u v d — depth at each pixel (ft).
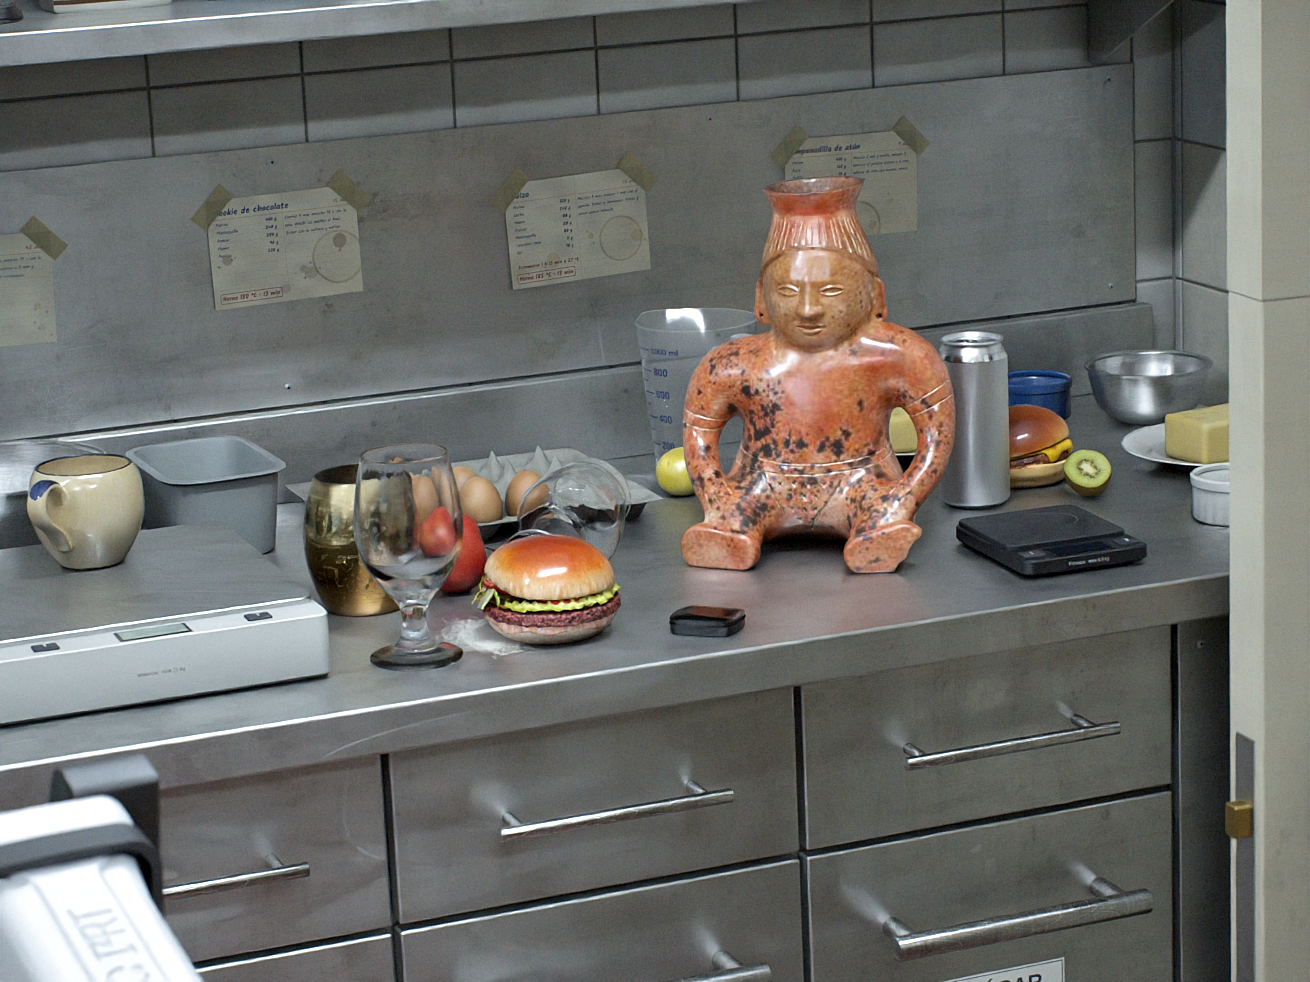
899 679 9.339
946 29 11.436
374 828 8.846
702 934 9.275
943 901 9.541
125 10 9.828
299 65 10.629
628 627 9.276
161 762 8.485
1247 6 6.123
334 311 10.823
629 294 11.190
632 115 11.062
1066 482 10.642
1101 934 9.763
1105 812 9.681
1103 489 10.394
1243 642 6.432
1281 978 6.536
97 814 3.605
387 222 10.827
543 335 11.107
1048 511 10.010
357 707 8.673
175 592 9.088
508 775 8.958
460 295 10.970
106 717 8.686
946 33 11.439
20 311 10.441
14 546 9.788
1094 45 11.599
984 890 9.584
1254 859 6.493
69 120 10.393
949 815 9.490
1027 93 11.584
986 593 9.446
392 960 8.945
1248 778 6.474
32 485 9.306
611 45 11.007
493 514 10.185
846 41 11.309
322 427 10.820
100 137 10.440
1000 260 11.679
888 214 11.478
